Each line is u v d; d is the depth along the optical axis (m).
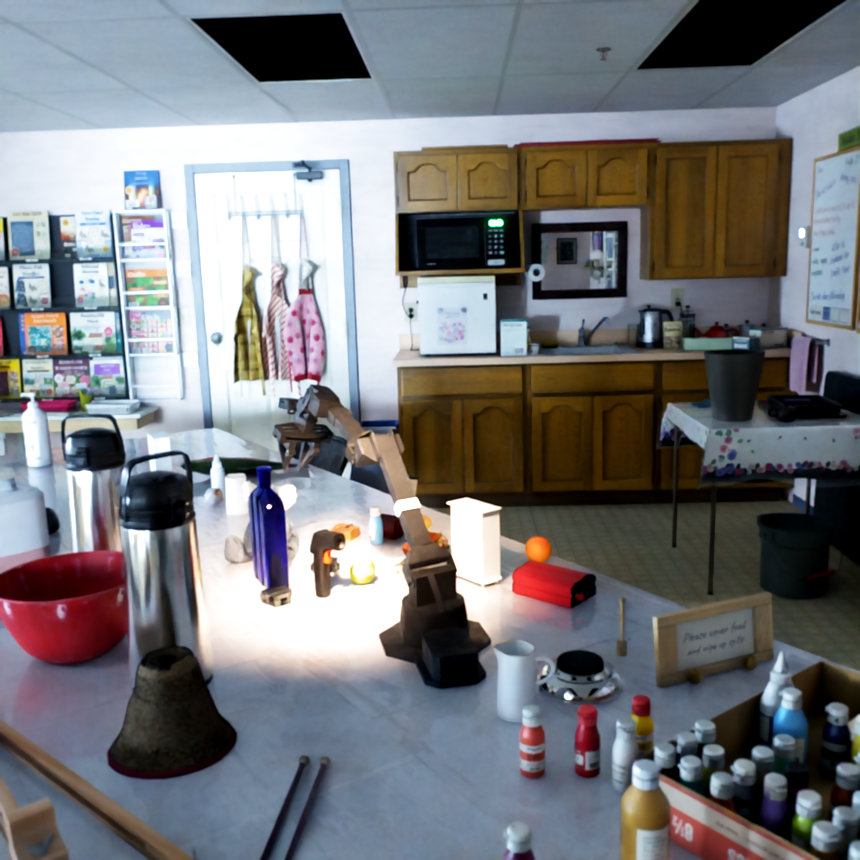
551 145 5.226
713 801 1.056
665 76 4.454
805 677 1.368
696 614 1.513
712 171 5.206
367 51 3.756
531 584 1.907
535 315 5.709
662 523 4.983
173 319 5.674
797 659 1.589
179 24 3.272
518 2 3.110
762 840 0.990
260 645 1.712
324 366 5.799
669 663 1.496
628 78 4.477
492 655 1.641
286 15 3.207
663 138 5.483
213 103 4.831
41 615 1.562
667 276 5.327
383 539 2.356
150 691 1.293
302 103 4.905
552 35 3.583
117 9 3.065
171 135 5.556
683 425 4.159
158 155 5.581
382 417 5.861
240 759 1.316
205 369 5.818
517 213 5.415
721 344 5.213
